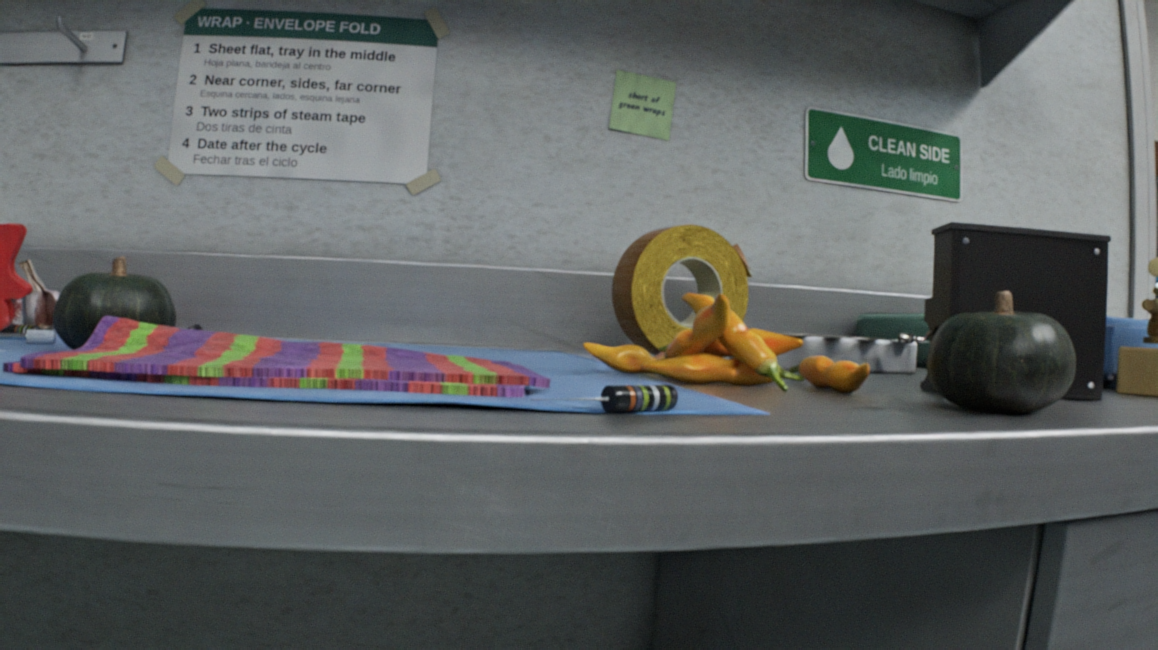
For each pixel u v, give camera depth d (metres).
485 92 0.839
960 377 0.321
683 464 0.234
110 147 0.747
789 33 0.920
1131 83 1.051
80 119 0.737
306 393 0.273
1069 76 1.031
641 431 0.236
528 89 0.849
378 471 0.214
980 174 0.991
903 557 0.418
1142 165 1.057
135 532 0.198
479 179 0.841
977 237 0.415
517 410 0.274
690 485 0.235
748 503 0.240
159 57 0.755
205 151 0.771
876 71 0.949
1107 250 0.405
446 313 0.810
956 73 0.979
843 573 0.481
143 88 0.753
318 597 0.814
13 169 0.721
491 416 0.254
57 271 0.714
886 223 0.957
